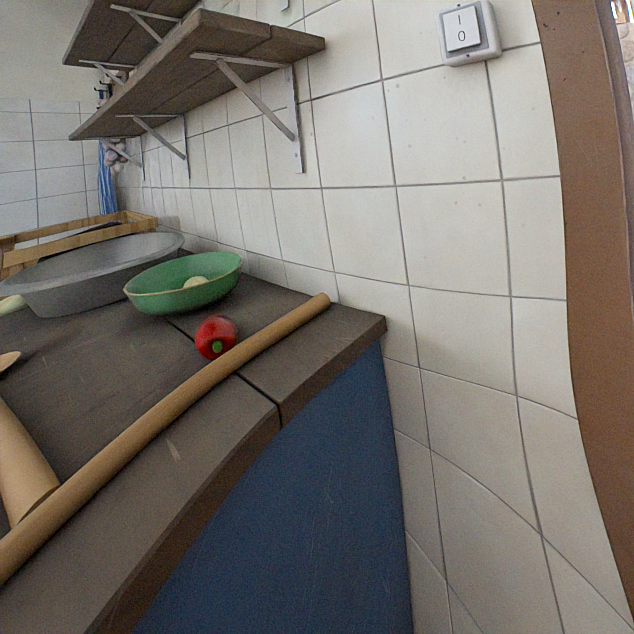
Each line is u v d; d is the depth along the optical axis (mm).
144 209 1196
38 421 329
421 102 421
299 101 554
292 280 595
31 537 226
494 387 369
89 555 219
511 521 365
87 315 527
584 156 302
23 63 1394
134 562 208
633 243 283
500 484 369
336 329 429
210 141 762
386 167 455
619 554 298
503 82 360
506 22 353
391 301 460
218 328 369
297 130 546
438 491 424
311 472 326
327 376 344
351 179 493
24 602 213
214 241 792
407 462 455
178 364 360
